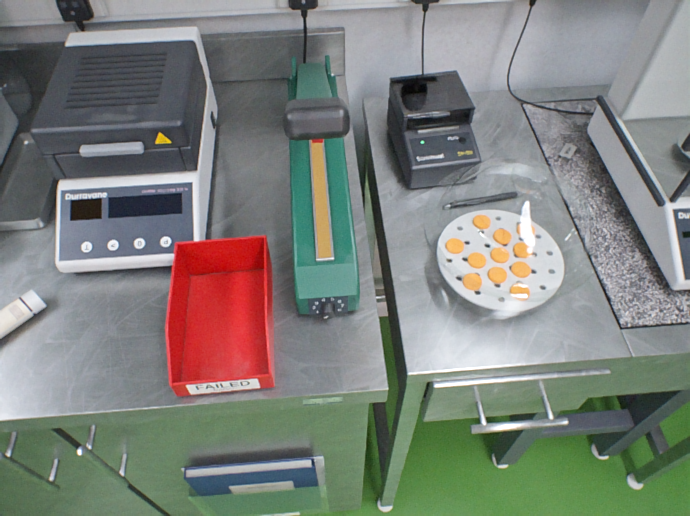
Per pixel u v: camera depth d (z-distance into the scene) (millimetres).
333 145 791
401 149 878
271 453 882
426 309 743
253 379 617
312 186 734
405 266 788
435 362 695
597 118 902
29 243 781
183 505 1109
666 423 1499
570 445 1465
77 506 1049
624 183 836
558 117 988
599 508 1369
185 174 748
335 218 705
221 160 883
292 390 642
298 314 706
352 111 1126
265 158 885
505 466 1427
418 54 1031
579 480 1410
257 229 794
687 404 1531
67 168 723
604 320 731
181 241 725
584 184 885
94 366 663
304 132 476
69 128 675
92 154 689
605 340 712
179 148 714
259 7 885
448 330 723
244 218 807
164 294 726
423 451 1459
